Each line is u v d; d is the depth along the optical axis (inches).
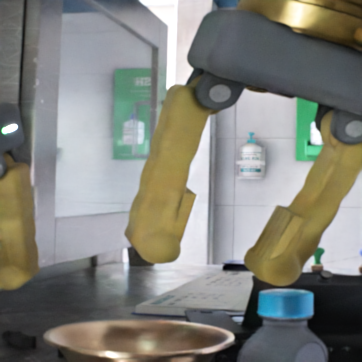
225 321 25.24
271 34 12.26
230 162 112.39
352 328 23.96
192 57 13.30
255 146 108.82
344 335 23.17
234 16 12.17
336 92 12.81
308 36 12.44
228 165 112.44
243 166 108.97
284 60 12.44
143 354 13.18
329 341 23.13
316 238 14.21
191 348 15.77
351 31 12.10
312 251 14.26
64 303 40.07
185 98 12.84
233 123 112.45
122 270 57.27
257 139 111.70
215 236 112.54
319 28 12.04
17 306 38.58
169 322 16.51
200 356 13.88
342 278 22.83
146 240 13.29
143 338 16.30
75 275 53.31
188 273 55.93
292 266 13.93
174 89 12.97
